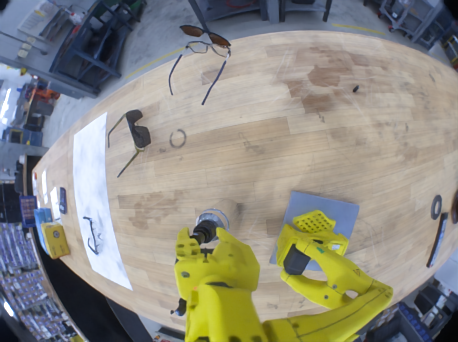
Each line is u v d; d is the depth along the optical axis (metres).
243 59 0.334
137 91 0.414
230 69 0.341
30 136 2.304
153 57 1.439
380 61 0.233
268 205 0.305
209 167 0.340
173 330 1.218
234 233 0.319
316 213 0.251
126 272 0.401
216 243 0.327
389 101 0.233
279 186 0.302
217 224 0.202
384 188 0.236
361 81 0.257
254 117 0.321
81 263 0.508
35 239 0.835
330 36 0.276
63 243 0.537
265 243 0.301
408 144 0.214
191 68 0.368
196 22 1.335
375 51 0.236
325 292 0.110
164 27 1.463
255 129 0.319
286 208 0.296
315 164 0.285
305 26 1.030
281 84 0.309
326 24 0.969
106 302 1.541
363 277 0.089
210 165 0.339
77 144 0.511
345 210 0.250
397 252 0.200
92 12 0.811
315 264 0.256
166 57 1.384
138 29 1.628
